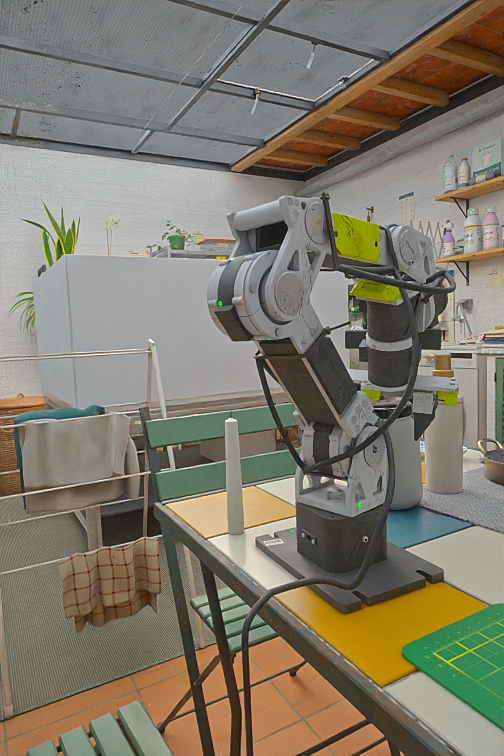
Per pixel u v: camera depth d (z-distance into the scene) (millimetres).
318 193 4726
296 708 1319
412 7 2382
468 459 960
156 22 2413
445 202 3499
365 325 625
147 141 3885
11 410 3142
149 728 687
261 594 499
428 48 2638
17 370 3782
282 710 1314
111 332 2047
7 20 2350
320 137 3924
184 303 2194
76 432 1602
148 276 2108
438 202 3549
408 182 3770
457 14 2392
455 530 636
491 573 522
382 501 546
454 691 354
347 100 3203
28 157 3726
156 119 3496
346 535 516
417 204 3715
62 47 2586
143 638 1646
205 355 2258
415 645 406
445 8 2400
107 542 2429
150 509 2865
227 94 3075
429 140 3462
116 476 1667
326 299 2569
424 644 407
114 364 2061
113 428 1619
